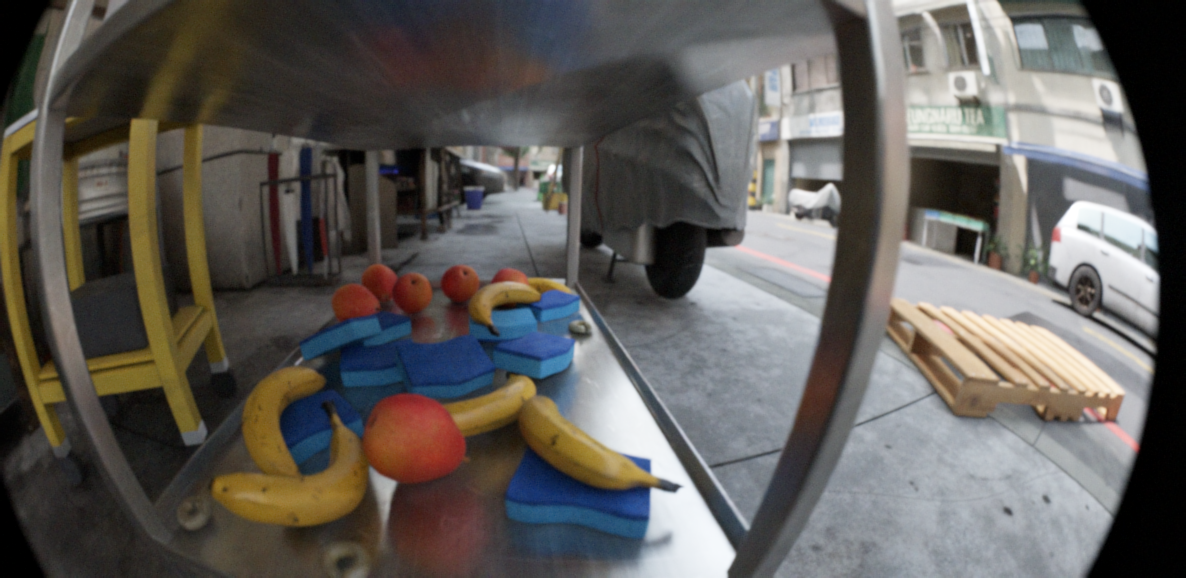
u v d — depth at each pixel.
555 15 0.145
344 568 0.174
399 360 0.396
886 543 0.316
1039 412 0.396
